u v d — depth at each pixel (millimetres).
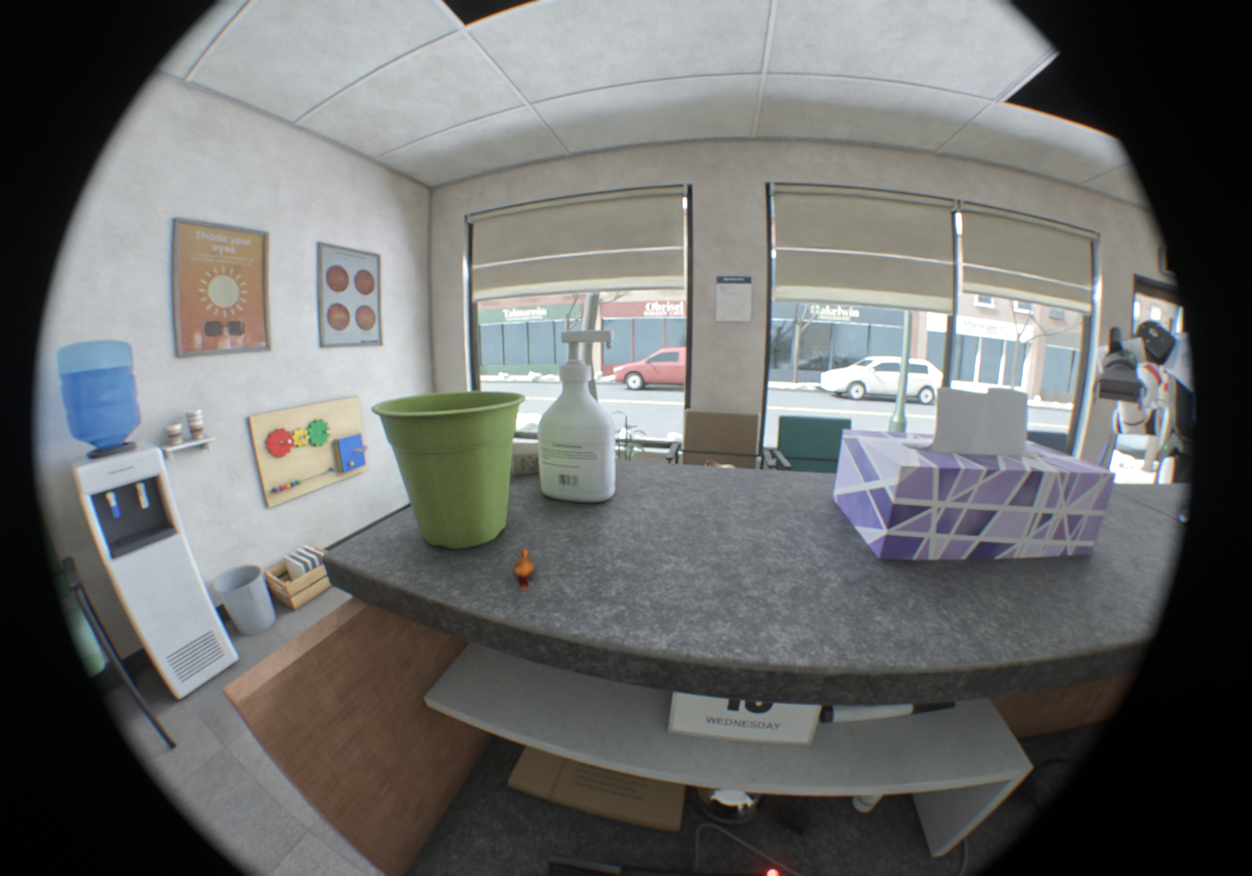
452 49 1073
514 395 296
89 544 647
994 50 684
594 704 275
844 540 259
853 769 188
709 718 238
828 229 1874
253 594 1171
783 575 221
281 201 1361
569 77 1349
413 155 1905
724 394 2216
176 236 905
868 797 240
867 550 240
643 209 2139
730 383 2192
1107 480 159
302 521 1683
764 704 229
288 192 1385
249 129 1072
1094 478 163
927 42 794
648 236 2167
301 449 1670
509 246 2417
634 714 265
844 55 1013
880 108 1294
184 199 899
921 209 1675
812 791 183
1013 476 187
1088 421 1506
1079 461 190
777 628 174
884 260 1815
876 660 140
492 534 269
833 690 142
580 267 2320
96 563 663
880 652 145
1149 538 159
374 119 1446
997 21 560
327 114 1292
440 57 1107
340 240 1779
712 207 1993
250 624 1147
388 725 222
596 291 2319
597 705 274
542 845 245
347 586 224
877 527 236
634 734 245
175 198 860
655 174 2030
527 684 294
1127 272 1196
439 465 228
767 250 2018
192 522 1087
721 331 2142
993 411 238
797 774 195
